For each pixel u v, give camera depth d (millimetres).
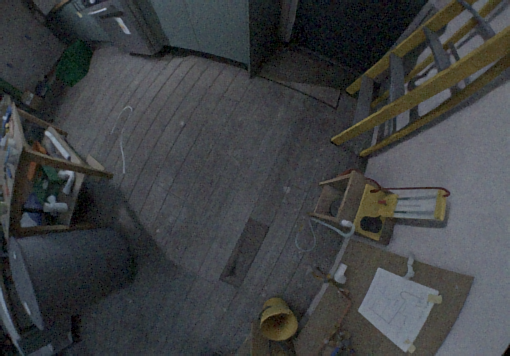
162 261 887
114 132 1060
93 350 629
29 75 958
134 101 1110
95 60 1268
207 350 755
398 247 472
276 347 610
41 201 603
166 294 842
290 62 1152
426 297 241
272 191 973
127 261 807
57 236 455
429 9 345
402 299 318
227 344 771
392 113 554
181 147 1028
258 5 632
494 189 151
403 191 571
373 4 576
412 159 572
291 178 991
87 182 982
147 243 907
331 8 762
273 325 745
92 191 969
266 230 930
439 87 316
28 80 981
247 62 964
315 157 1012
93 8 548
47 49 1069
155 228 927
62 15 631
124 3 564
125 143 1039
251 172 995
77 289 393
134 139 1044
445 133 396
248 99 1093
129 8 622
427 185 443
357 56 1009
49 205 556
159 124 1062
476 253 156
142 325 776
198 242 915
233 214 948
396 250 474
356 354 314
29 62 831
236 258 899
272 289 858
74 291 372
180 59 1184
